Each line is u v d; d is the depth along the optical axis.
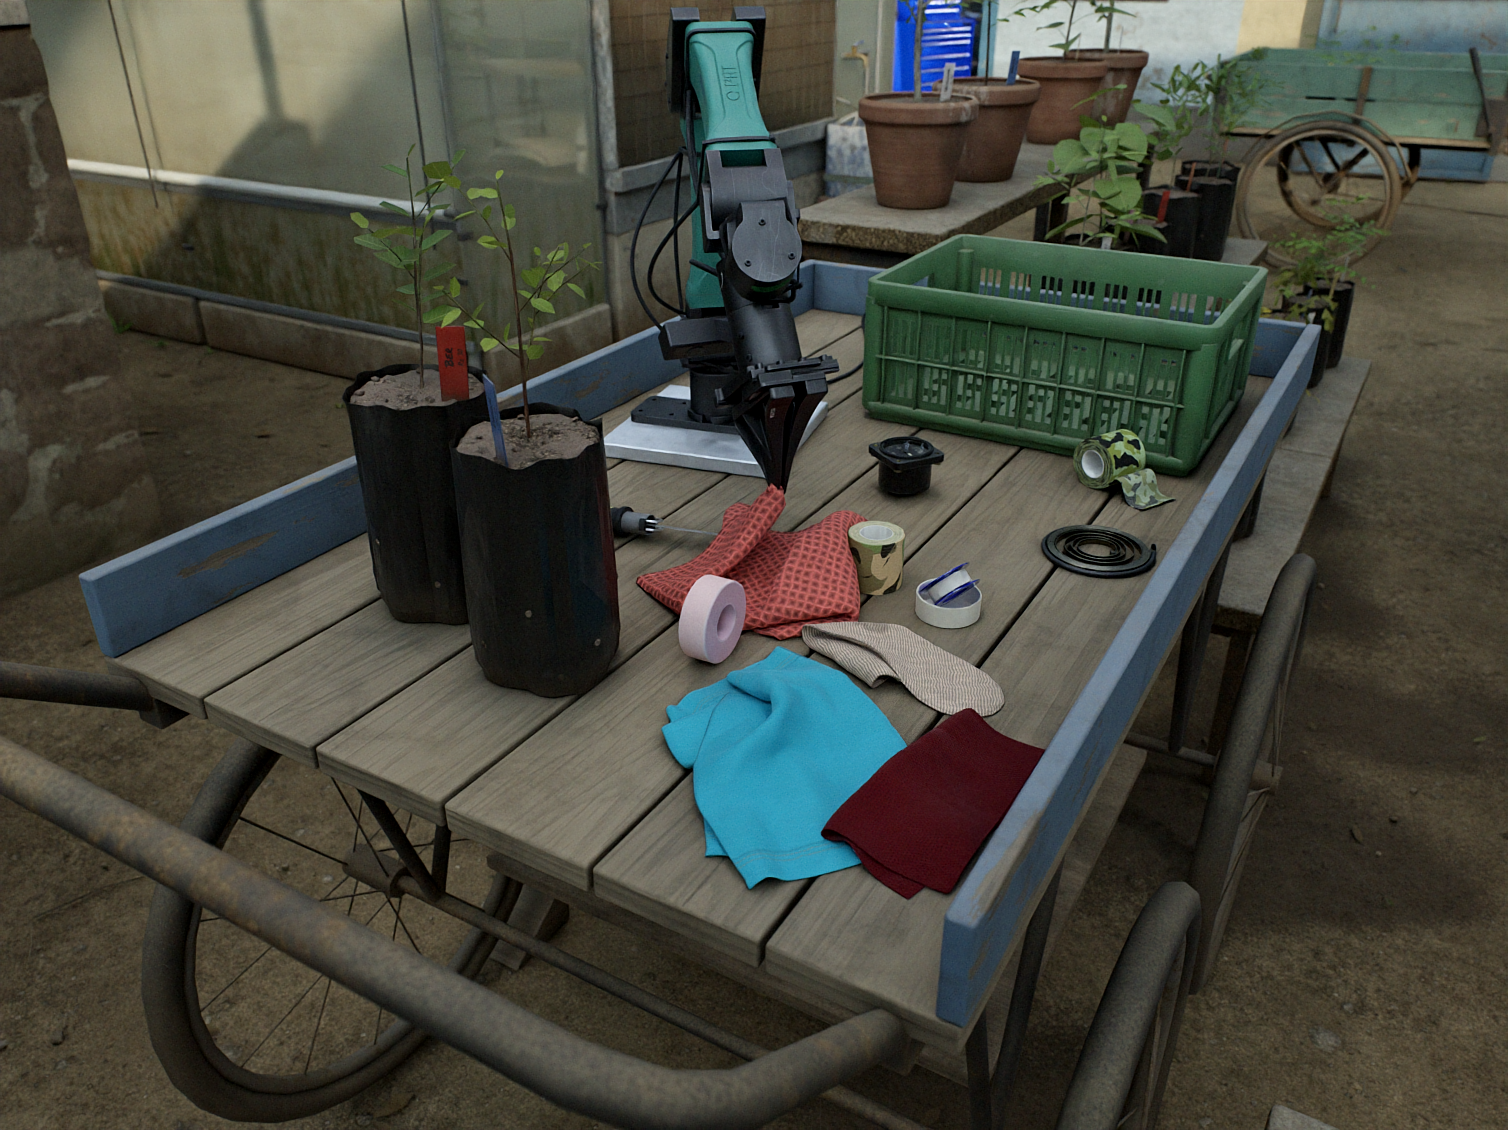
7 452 2.539
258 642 0.991
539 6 3.554
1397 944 1.704
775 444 1.025
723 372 1.346
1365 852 1.874
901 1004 0.650
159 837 0.575
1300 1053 1.538
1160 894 0.983
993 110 2.136
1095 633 0.998
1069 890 1.332
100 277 4.488
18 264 2.466
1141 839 1.905
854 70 5.364
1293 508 2.160
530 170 3.686
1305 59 5.613
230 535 1.038
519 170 3.643
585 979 1.259
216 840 1.172
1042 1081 1.500
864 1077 1.507
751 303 1.005
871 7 5.361
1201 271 1.456
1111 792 1.486
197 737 2.170
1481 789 2.015
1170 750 1.602
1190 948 1.152
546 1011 1.603
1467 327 4.431
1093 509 1.216
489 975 1.659
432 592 0.995
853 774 0.815
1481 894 1.790
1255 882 1.816
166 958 1.151
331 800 2.006
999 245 1.573
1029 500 1.237
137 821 0.586
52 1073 1.520
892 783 0.787
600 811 0.795
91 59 4.005
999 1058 1.039
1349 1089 1.488
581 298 4.044
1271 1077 1.504
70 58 4.059
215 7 3.607
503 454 0.825
